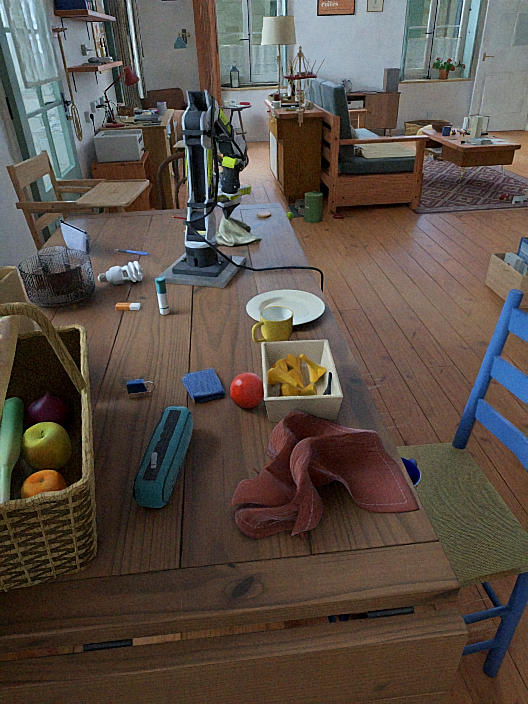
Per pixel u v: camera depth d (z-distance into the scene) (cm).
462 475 119.3
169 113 511.6
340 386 91.3
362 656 63.0
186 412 87.3
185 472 82.2
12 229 245.8
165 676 60.8
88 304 136.7
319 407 90.0
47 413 86.7
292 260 159.3
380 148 478.7
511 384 109.3
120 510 75.8
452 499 112.8
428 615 64.6
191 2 686.0
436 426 203.0
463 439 125.3
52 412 87.1
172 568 67.3
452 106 789.3
